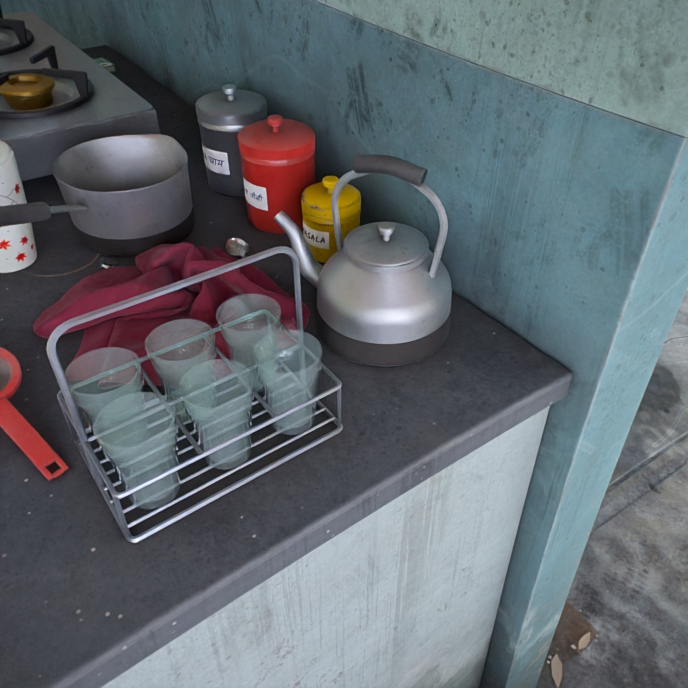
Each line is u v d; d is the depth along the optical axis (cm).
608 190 58.1
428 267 67.3
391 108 77.6
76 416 52.1
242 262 53.5
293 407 56.7
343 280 67.0
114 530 54.7
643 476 159.8
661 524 149.6
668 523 149.9
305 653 69.6
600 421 73.1
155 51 129.4
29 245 82.7
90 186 91.2
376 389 66.9
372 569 68.8
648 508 152.7
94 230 83.0
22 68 112.0
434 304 66.8
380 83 77.6
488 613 98.8
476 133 68.1
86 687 47.8
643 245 57.4
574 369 69.2
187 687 59.0
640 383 73.8
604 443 77.5
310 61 87.7
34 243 84.0
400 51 72.9
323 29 82.9
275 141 83.5
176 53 121.7
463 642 98.8
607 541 146.2
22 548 53.7
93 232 83.3
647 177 54.8
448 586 84.0
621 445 81.2
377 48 75.9
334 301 67.2
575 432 72.8
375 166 62.4
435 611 85.7
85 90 101.2
